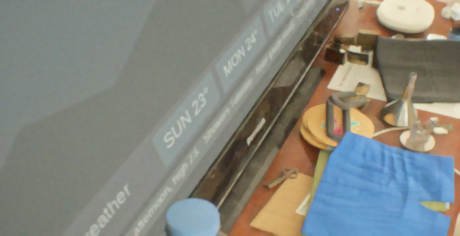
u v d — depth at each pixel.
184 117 0.685
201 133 0.726
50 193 0.497
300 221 0.794
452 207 0.818
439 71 1.058
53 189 0.500
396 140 0.929
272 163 0.886
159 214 0.660
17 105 0.452
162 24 0.621
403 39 1.087
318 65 1.084
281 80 0.921
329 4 1.094
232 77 0.782
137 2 0.576
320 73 1.048
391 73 1.048
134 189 0.611
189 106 0.692
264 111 0.876
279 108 0.927
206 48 0.711
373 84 1.041
